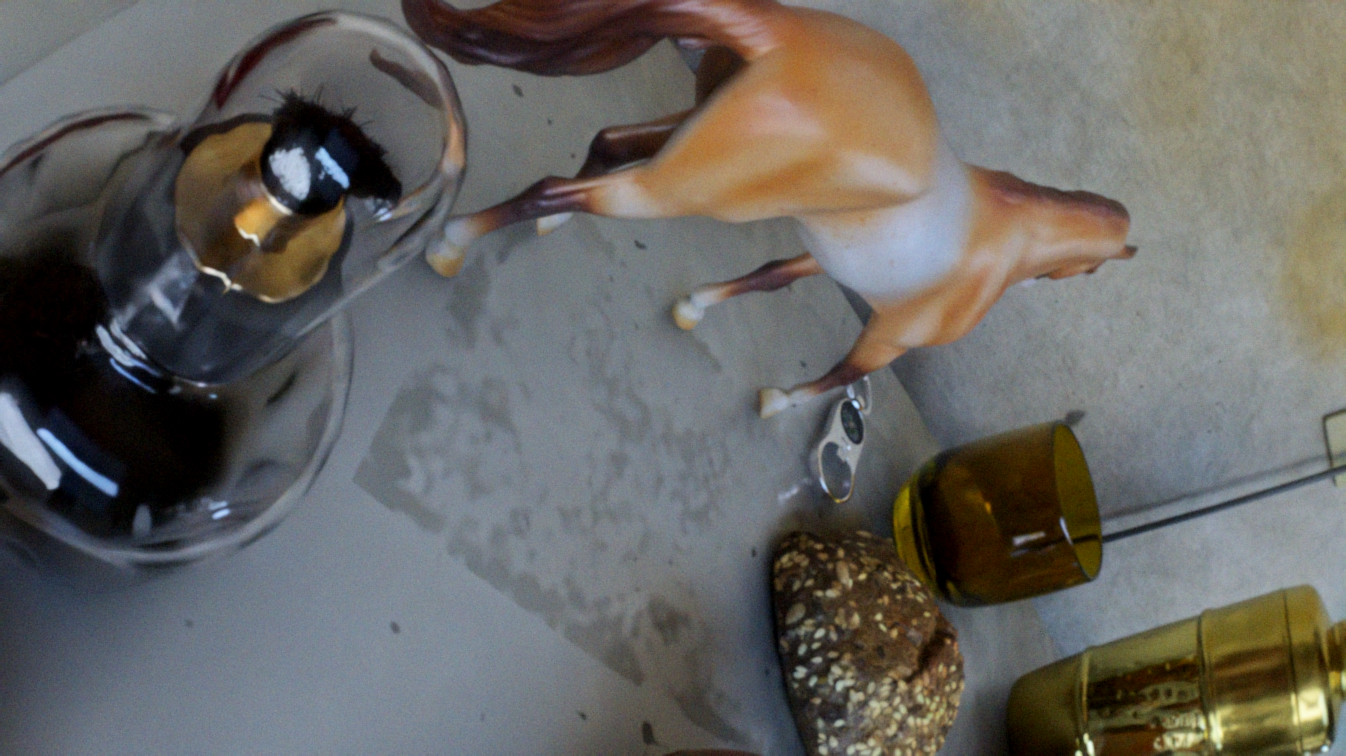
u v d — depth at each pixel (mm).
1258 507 601
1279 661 364
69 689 134
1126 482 627
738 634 303
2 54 148
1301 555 616
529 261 275
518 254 272
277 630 176
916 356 614
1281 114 421
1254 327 512
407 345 228
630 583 269
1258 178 450
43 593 136
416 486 218
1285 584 641
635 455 288
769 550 332
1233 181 458
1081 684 439
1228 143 445
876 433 433
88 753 133
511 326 261
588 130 318
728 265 368
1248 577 649
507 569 233
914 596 336
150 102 181
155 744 145
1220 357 535
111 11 174
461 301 248
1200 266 500
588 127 319
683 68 388
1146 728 403
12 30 151
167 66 187
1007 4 441
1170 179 472
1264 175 447
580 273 292
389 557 205
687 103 381
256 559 177
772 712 304
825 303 429
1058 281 542
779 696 310
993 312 572
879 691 300
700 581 295
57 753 128
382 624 198
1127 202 492
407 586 207
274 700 170
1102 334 555
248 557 176
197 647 160
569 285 286
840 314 439
